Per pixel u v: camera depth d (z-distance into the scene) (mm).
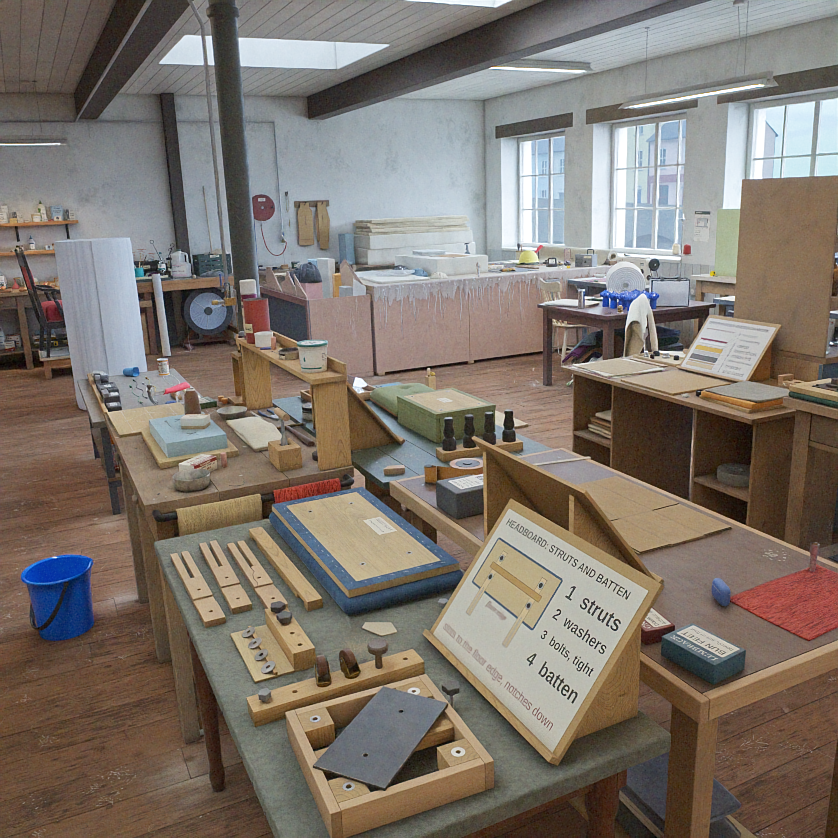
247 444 2859
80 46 6597
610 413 4340
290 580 1890
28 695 2862
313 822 1176
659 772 1893
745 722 2570
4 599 3590
